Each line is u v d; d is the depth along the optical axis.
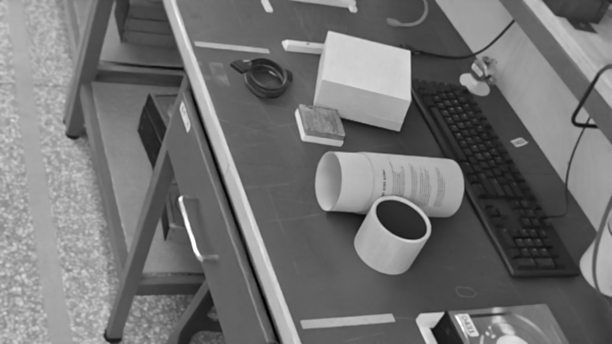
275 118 1.298
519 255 1.224
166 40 2.357
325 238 1.141
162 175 1.529
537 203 1.337
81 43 2.130
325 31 1.543
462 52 1.670
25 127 2.235
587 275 1.267
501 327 1.068
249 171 1.187
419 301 1.113
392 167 1.163
